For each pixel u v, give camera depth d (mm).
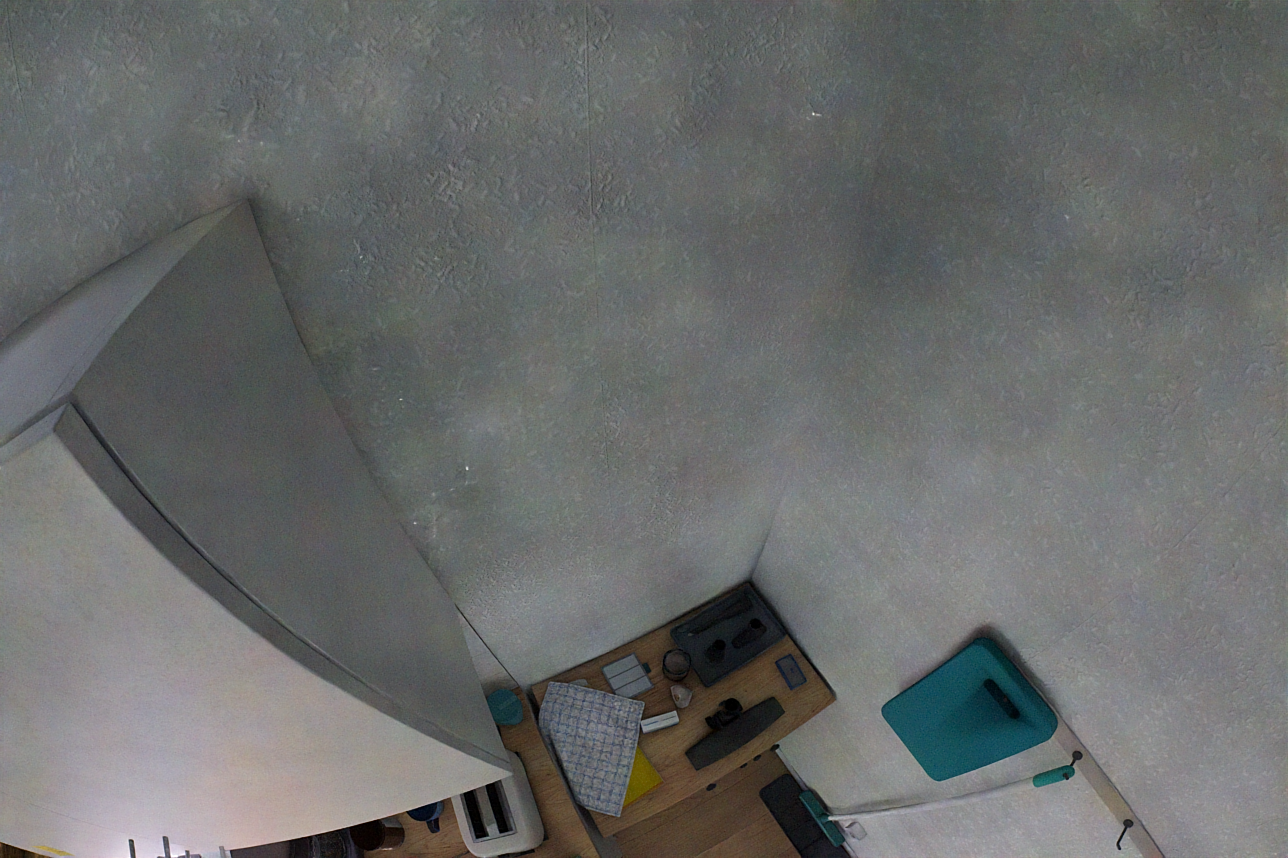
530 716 1092
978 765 637
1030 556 559
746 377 775
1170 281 285
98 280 183
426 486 585
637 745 1084
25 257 143
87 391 87
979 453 612
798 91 461
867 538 912
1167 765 314
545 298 504
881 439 799
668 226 518
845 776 1265
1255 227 170
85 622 101
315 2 200
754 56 409
